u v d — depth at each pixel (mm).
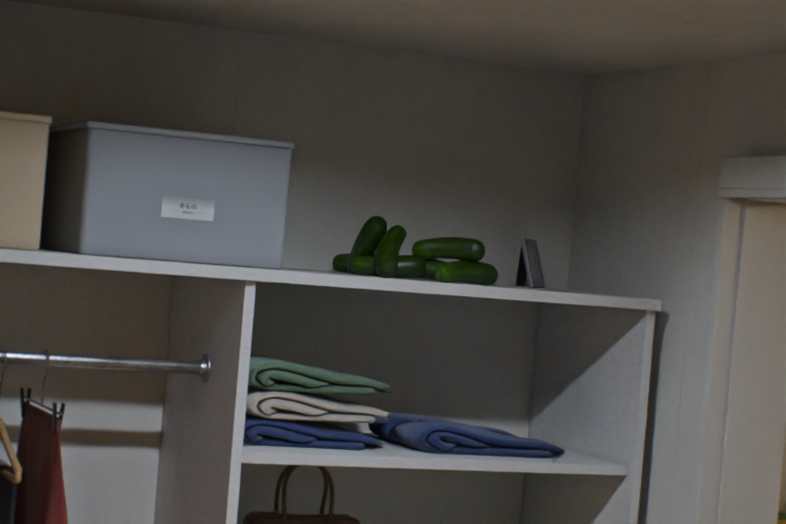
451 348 4073
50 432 3342
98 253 3329
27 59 3680
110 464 3780
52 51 3699
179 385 3719
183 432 3671
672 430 3729
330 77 3936
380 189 3991
